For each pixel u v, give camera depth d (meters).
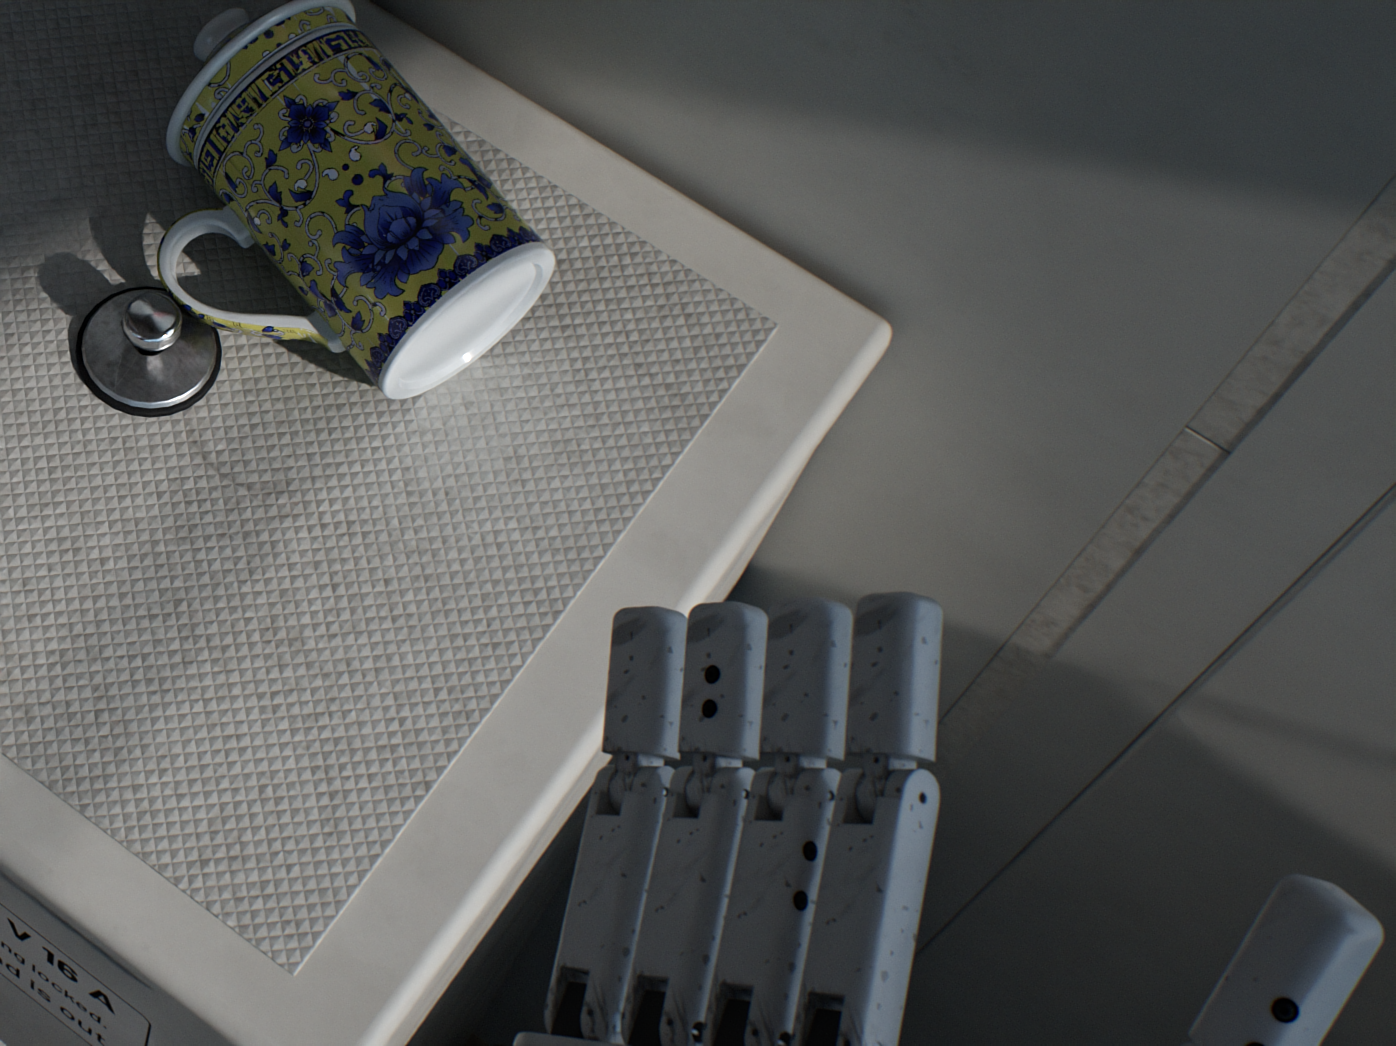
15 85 0.973
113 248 0.938
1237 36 0.751
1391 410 0.814
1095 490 0.933
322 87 0.880
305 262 0.881
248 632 0.865
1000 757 1.094
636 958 0.486
